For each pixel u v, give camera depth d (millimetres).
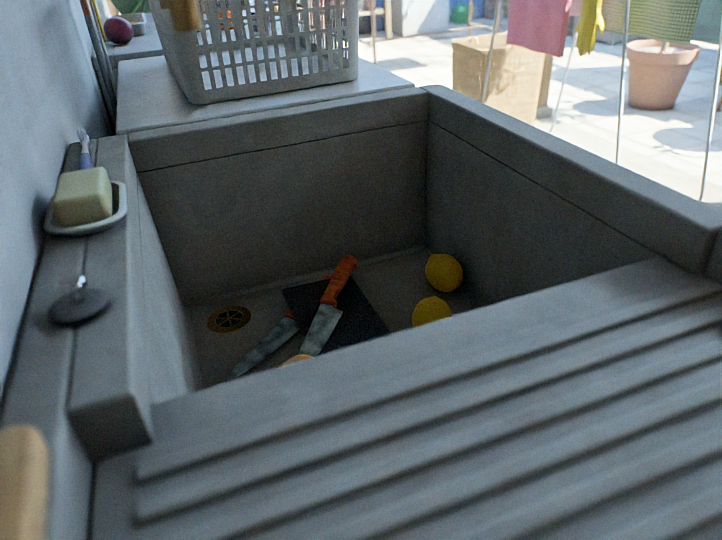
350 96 926
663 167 2660
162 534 295
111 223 506
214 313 869
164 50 1161
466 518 288
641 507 286
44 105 676
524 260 718
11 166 481
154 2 986
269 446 343
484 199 781
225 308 879
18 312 408
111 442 342
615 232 556
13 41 602
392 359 411
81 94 1013
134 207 617
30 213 502
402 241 986
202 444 342
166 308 650
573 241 619
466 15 6528
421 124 893
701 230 461
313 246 925
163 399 443
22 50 633
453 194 865
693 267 478
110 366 352
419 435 341
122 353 362
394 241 979
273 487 316
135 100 970
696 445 312
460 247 879
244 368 745
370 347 424
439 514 291
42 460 259
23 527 221
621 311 430
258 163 826
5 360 362
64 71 889
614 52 4811
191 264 862
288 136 823
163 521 302
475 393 363
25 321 401
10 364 368
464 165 815
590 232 590
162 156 772
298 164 850
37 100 645
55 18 935
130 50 1354
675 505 281
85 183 525
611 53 4785
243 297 904
